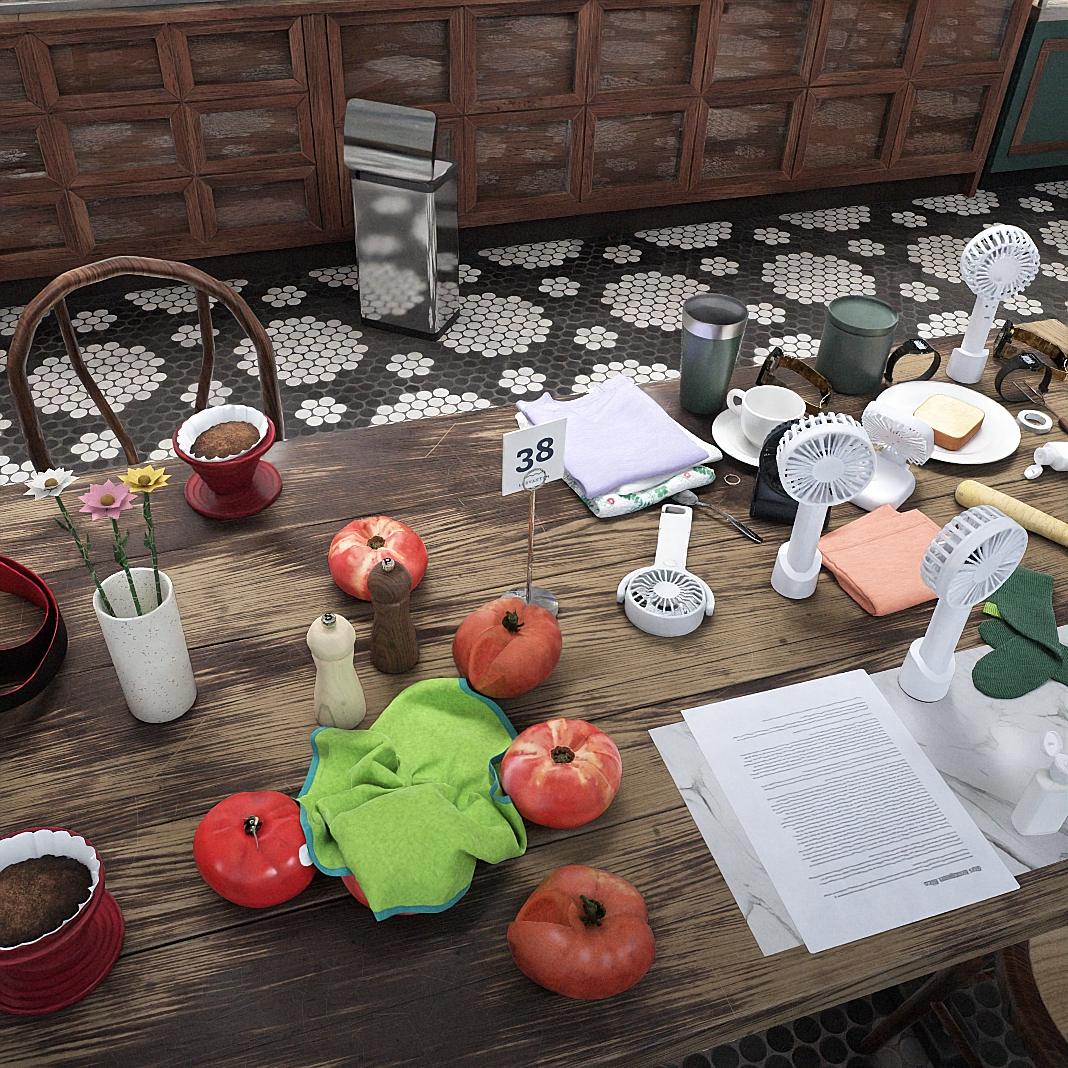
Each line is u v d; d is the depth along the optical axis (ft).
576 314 10.724
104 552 4.200
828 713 3.705
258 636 3.907
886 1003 5.514
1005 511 4.471
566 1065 2.787
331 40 9.753
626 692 3.753
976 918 3.142
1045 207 13.115
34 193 9.769
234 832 3.014
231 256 10.868
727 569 4.249
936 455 4.778
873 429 4.612
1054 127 12.970
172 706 3.541
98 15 8.990
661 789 3.451
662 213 12.145
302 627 3.948
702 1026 2.876
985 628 4.034
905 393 5.156
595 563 4.248
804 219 12.589
